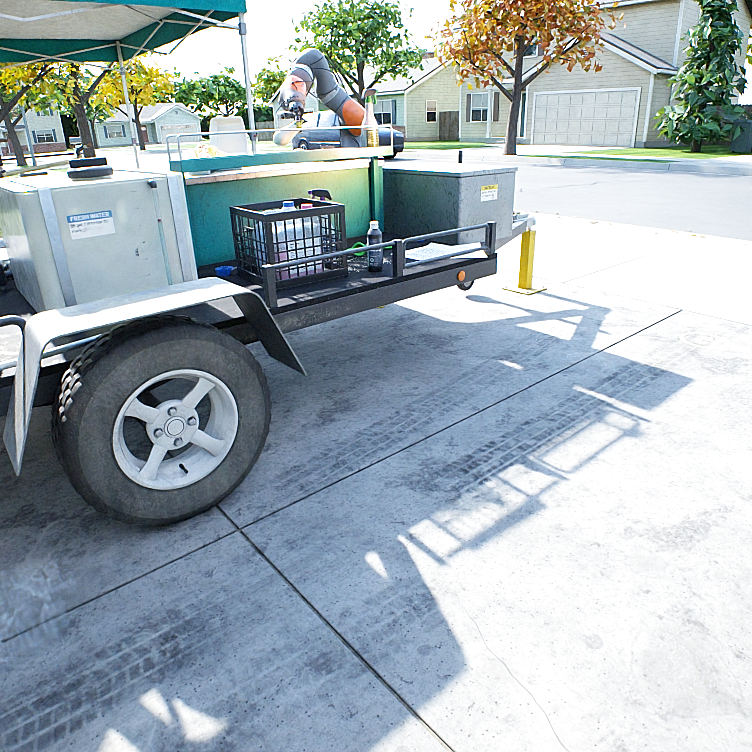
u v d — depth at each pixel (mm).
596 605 1315
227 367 1572
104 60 6012
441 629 1271
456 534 1570
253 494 1771
